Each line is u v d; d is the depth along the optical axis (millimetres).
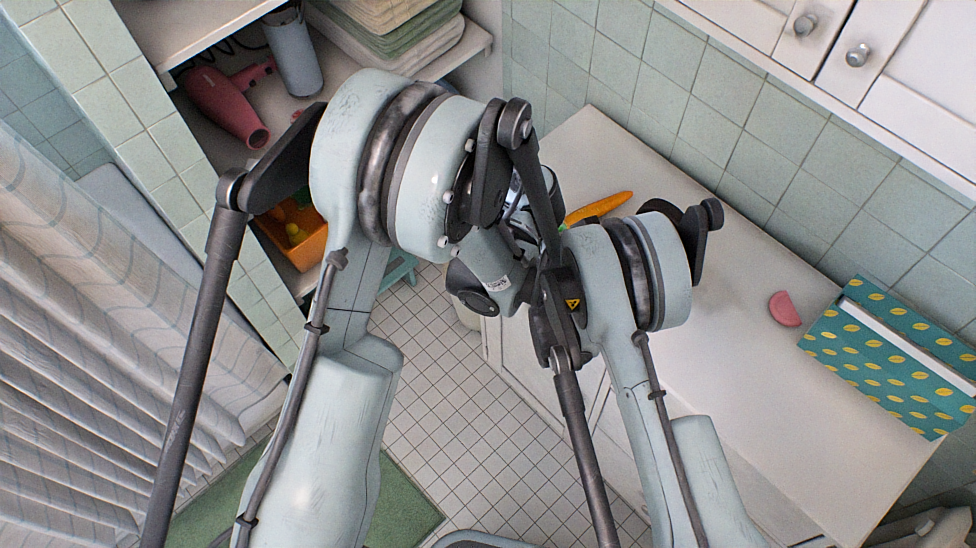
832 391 1064
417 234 380
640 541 1753
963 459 1226
